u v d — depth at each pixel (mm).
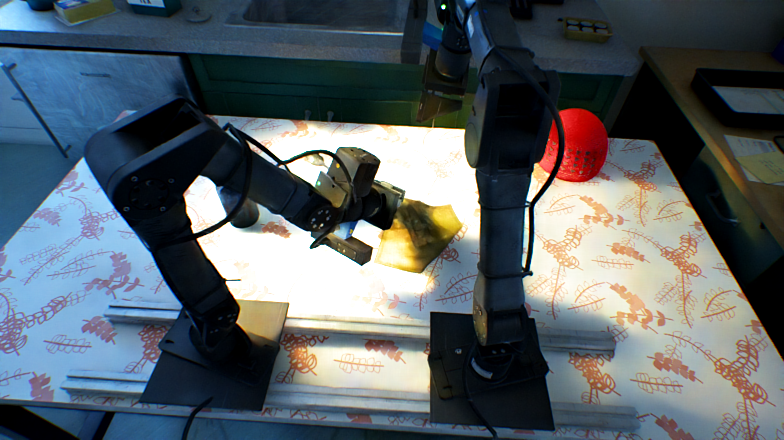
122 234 902
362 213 718
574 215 981
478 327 624
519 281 576
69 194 979
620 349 757
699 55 1534
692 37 1666
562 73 1218
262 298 806
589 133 1001
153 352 727
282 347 740
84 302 789
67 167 2114
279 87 1297
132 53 1205
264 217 948
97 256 861
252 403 640
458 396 653
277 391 664
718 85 1380
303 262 866
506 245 556
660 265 889
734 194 1144
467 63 713
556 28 1275
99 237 895
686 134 1832
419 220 887
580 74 1218
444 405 647
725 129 1218
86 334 746
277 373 709
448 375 668
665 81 1415
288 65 1251
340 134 1166
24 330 748
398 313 793
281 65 1252
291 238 909
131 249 876
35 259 852
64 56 1213
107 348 730
